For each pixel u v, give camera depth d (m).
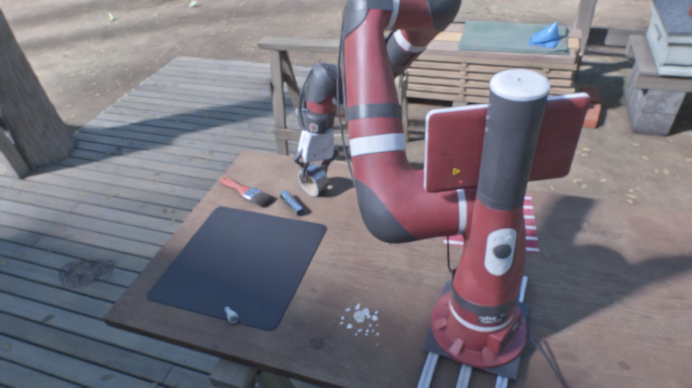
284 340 1.097
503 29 3.154
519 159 0.706
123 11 5.472
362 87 0.853
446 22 0.927
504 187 0.743
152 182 2.909
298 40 2.562
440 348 1.022
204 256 1.320
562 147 0.768
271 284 1.225
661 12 2.705
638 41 2.960
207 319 1.159
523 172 0.727
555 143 0.761
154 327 1.152
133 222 2.634
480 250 0.849
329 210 1.432
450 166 0.772
